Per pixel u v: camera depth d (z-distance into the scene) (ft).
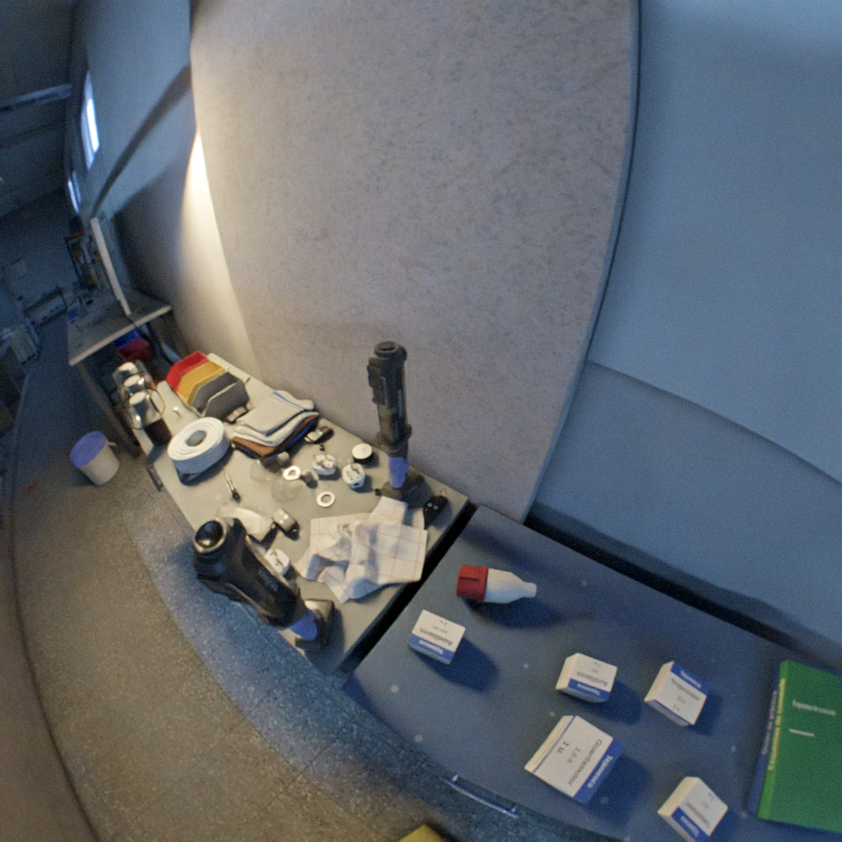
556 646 1.435
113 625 3.291
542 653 1.417
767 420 0.955
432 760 2.535
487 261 1.198
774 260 0.658
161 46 1.459
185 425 2.830
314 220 1.579
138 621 3.446
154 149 2.726
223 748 2.400
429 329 1.589
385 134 1.061
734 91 0.395
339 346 2.119
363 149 1.157
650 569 2.033
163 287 5.271
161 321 6.838
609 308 1.216
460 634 1.394
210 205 2.715
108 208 5.642
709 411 1.253
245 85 1.164
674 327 1.076
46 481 5.302
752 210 0.623
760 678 0.963
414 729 1.169
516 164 0.896
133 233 4.997
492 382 1.547
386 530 1.955
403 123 0.992
